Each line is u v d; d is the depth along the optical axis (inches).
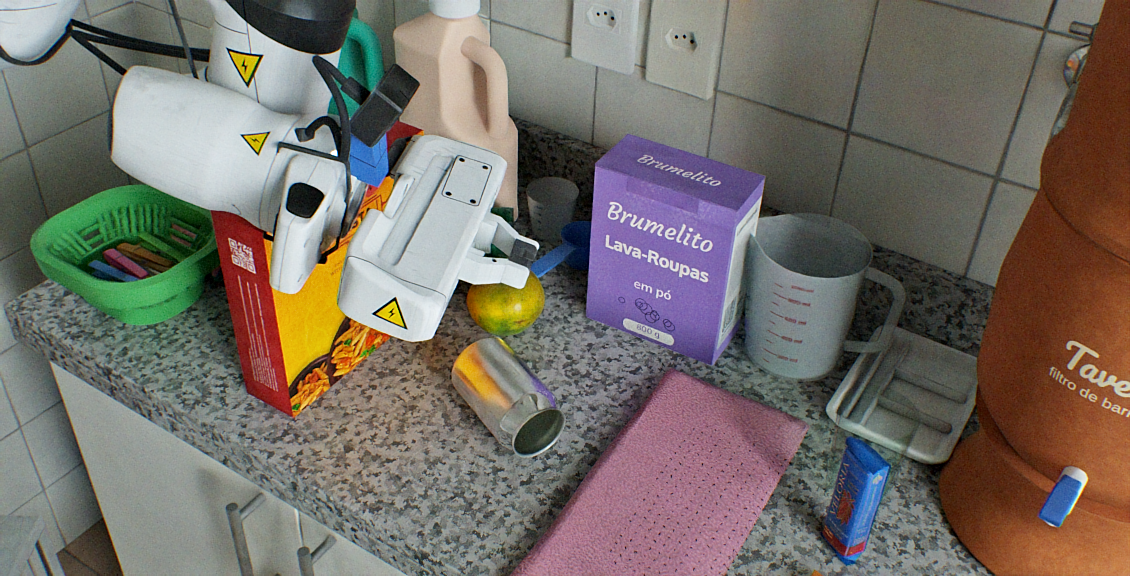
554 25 48.63
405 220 29.90
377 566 39.61
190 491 45.69
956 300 43.36
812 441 39.70
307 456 38.09
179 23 30.84
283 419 39.51
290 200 28.01
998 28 37.92
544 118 51.78
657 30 45.32
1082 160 28.19
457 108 46.80
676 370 41.90
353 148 29.07
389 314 27.89
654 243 40.99
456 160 32.51
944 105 40.43
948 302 43.61
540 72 50.47
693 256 40.36
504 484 37.42
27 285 66.00
